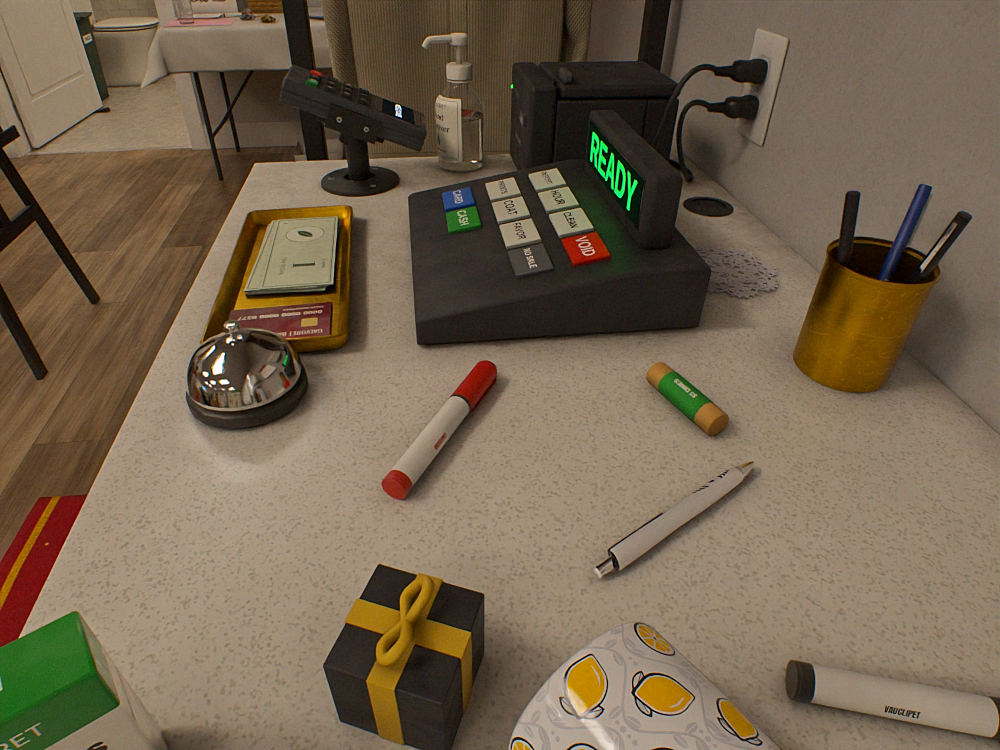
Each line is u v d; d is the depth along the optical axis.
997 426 0.446
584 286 0.498
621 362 0.504
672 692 0.215
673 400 0.451
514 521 0.374
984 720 0.268
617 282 0.500
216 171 3.413
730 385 0.482
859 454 0.423
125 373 1.961
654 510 0.382
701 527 0.372
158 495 0.386
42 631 0.212
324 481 0.398
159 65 2.836
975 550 0.359
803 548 0.360
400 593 0.277
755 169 0.743
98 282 2.421
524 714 0.226
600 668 0.222
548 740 0.216
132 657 0.303
